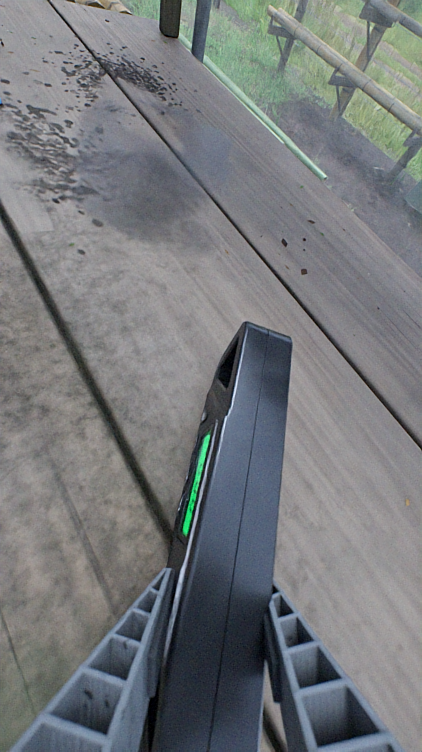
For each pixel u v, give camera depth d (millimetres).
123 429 145
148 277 196
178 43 427
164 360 169
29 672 98
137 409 149
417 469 182
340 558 143
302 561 138
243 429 99
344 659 124
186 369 170
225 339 189
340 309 237
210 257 223
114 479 131
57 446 132
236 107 375
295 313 220
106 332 166
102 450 137
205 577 76
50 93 269
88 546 118
